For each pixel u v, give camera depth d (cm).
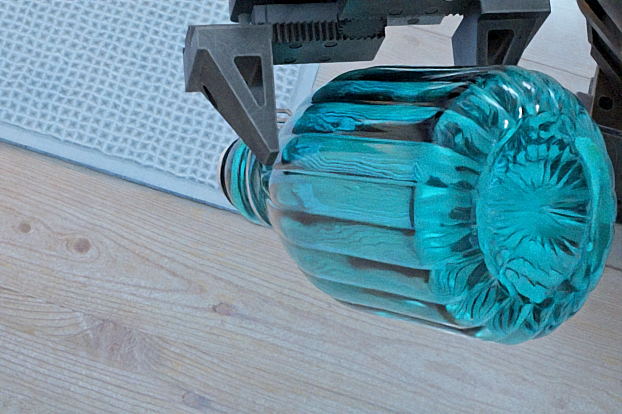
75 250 104.8
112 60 113.7
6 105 110.6
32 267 103.7
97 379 99.6
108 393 99.1
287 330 102.9
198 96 112.6
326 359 101.9
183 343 101.6
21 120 110.0
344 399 100.4
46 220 105.9
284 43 74.7
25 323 101.3
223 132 111.0
